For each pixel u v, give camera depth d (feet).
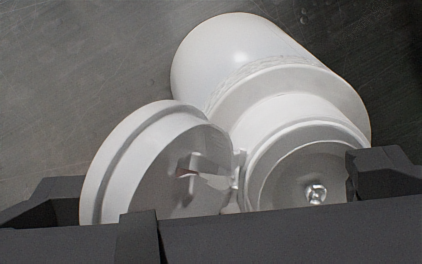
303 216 0.356
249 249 0.329
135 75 0.871
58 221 0.496
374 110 0.964
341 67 0.924
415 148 1.008
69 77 0.855
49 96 0.860
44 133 0.881
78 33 0.832
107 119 0.890
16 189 0.907
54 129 0.881
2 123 0.863
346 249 0.317
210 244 0.338
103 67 0.858
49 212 0.487
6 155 0.883
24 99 0.855
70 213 0.493
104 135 0.899
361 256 0.309
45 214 0.483
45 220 0.483
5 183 0.900
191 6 0.846
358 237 0.327
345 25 0.898
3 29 0.810
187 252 0.332
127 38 0.848
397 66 0.940
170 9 0.843
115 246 0.318
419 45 0.933
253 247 0.330
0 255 0.346
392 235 0.324
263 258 0.319
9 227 0.450
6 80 0.839
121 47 0.851
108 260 0.332
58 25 0.823
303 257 0.315
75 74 0.855
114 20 0.835
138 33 0.848
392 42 0.923
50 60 0.840
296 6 0.873
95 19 0.829
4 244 0.358
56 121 0.877
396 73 0.945
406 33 0.921
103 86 0.869
